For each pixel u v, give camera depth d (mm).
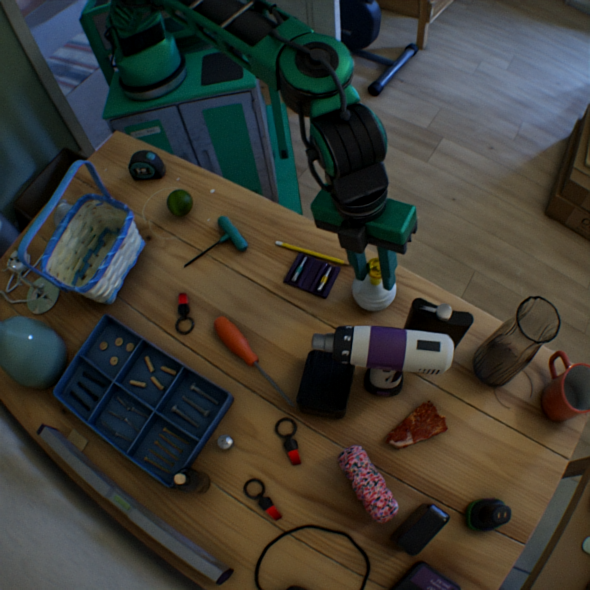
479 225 1716
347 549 622
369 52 2137
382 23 2378
